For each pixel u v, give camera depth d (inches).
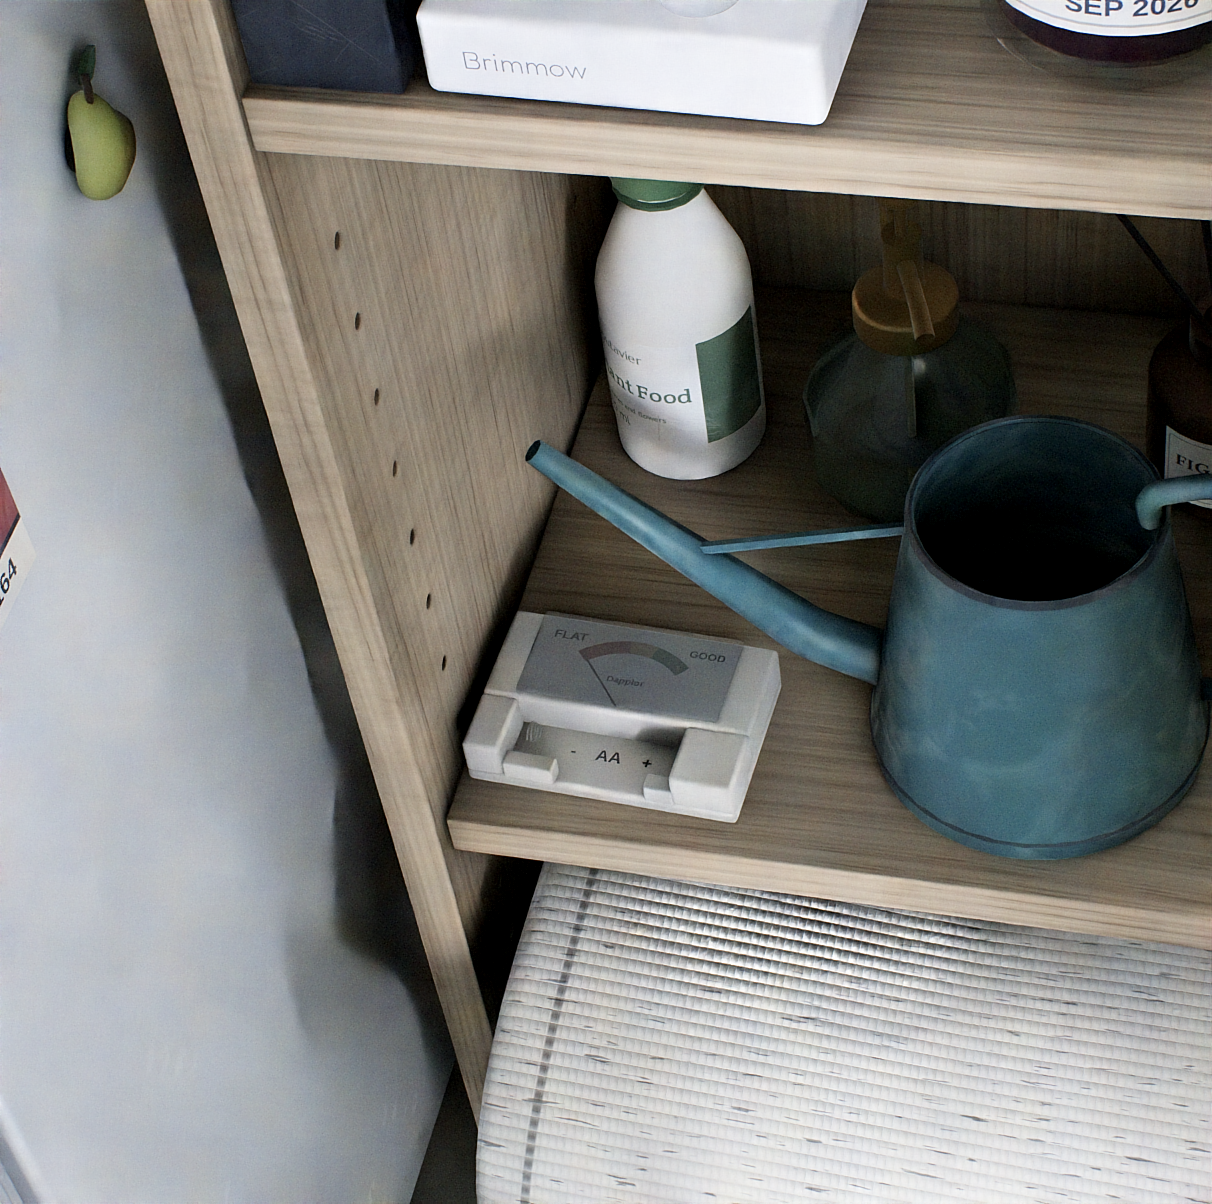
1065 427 36.22
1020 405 42.49
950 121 27.82
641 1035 39.08
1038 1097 38.00
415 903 40.29
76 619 35.18
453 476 37.76
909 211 43.12
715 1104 38.60
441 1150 53.33
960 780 36.56
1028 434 36.51
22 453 33.26
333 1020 46.30
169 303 36.88
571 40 27.88
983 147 27.52
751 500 41.89
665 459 41.95
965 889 37.08
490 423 39.12
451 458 37.59
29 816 34.48
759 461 42.37
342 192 32.57
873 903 37.83
